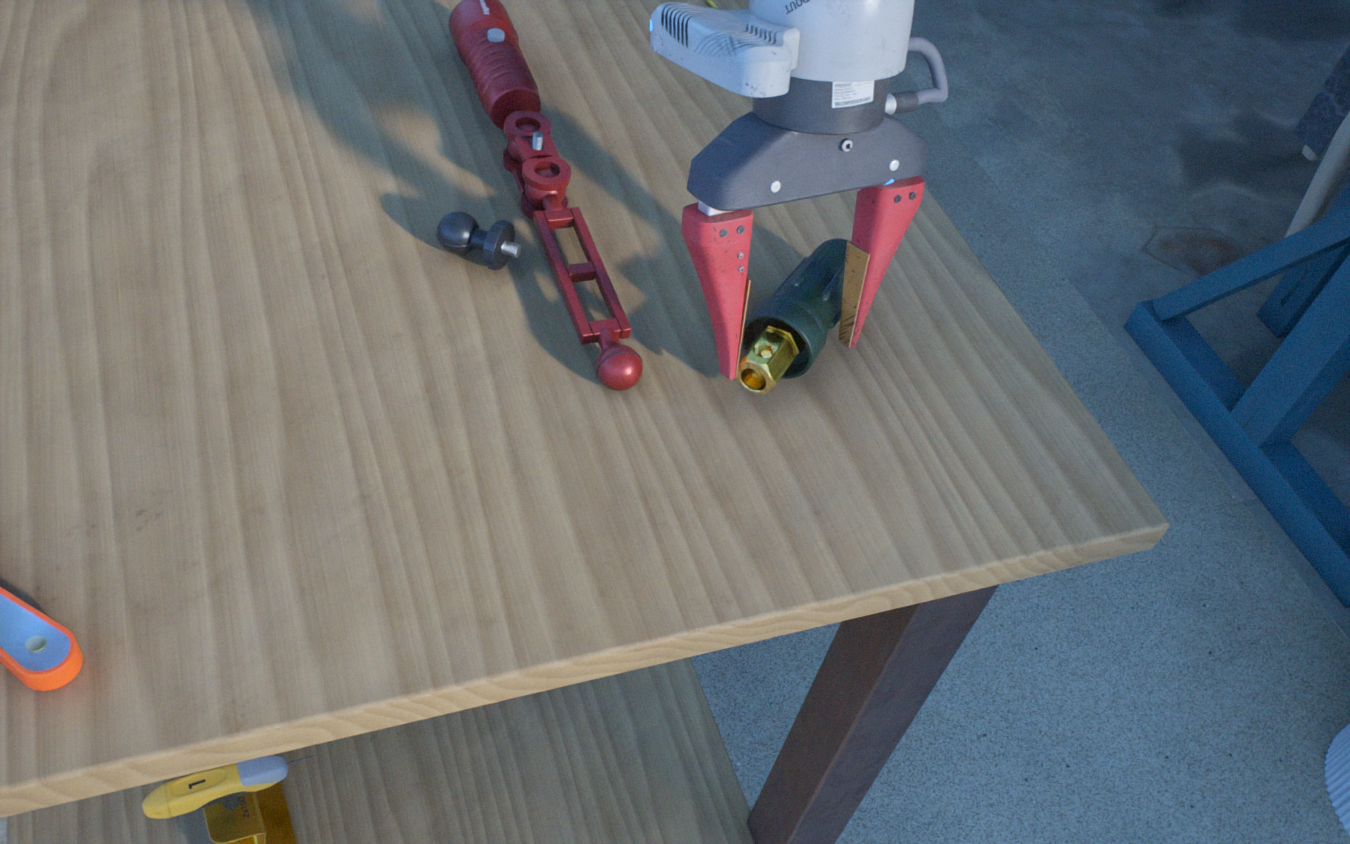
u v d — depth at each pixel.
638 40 0.874
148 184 0.701
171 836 1.023
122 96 0.751
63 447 0.571
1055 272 2.047
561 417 0.626
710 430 0.634
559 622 0.545
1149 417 1.844
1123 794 1.416
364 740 1.102
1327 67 2.653
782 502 0.609
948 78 2.409
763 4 0.535
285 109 0.765
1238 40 2.680
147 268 0.656
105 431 0.581
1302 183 2.332
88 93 0.749
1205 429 1.836
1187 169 2.309
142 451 0.576
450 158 0.755
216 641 0.516
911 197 0.622
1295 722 1.515
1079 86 2.457
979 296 0.736
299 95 0.776
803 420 0.648
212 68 0.783
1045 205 2.169
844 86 0.542
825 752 0.900
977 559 0.602
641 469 0.610
